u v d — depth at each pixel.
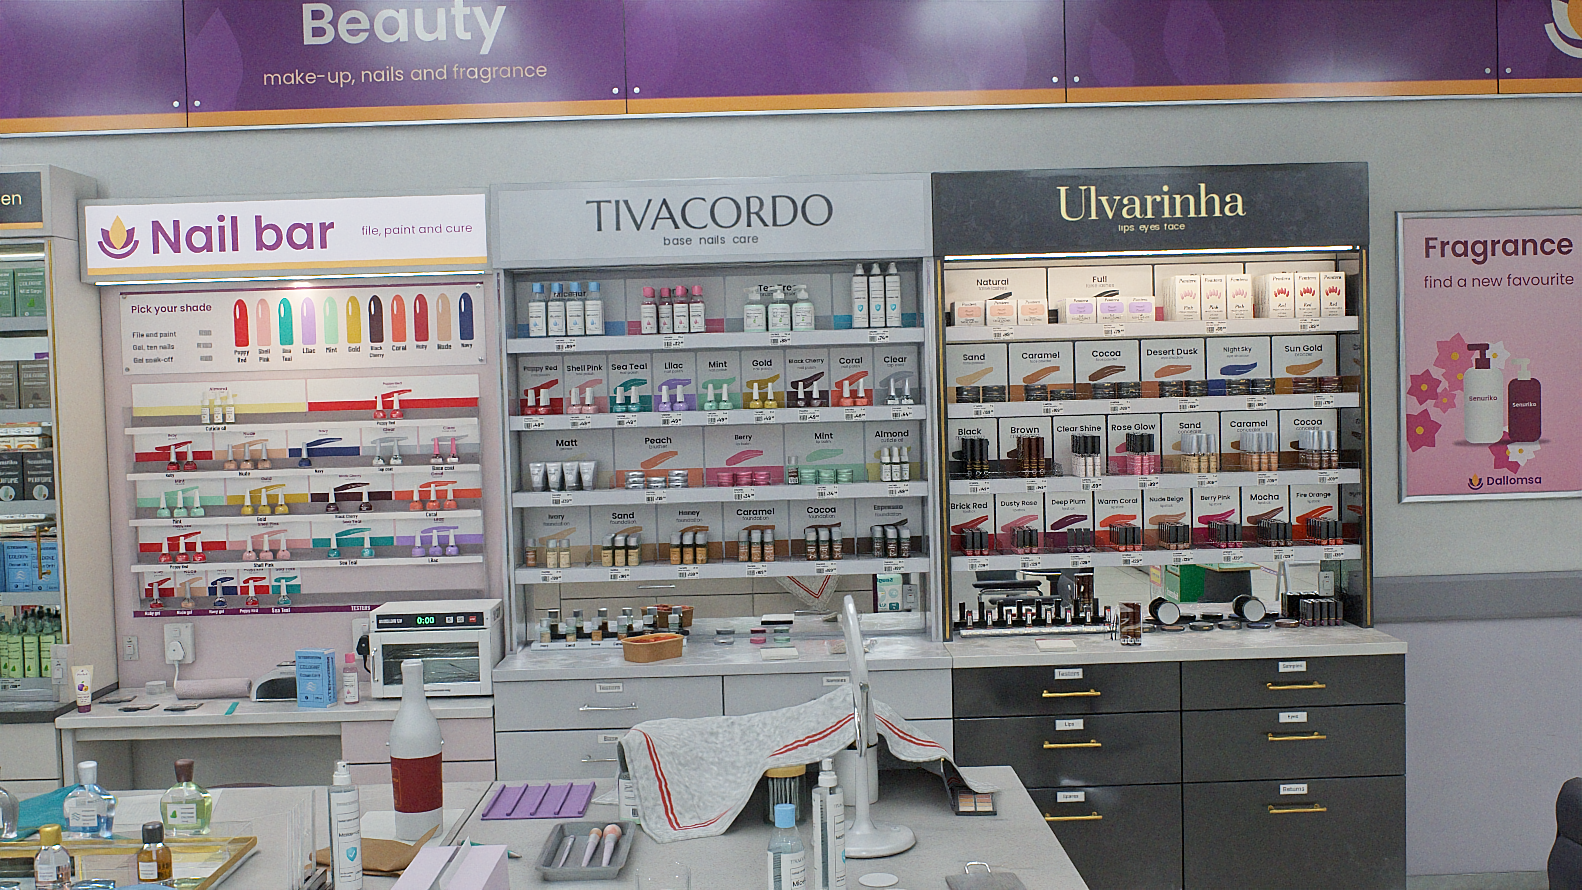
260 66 4.495
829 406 4.532
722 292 4.515
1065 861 2.236
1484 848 4.651
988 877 2.160
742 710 4.162
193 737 4.188
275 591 4.541
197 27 4.488
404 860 2.258
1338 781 4.188
